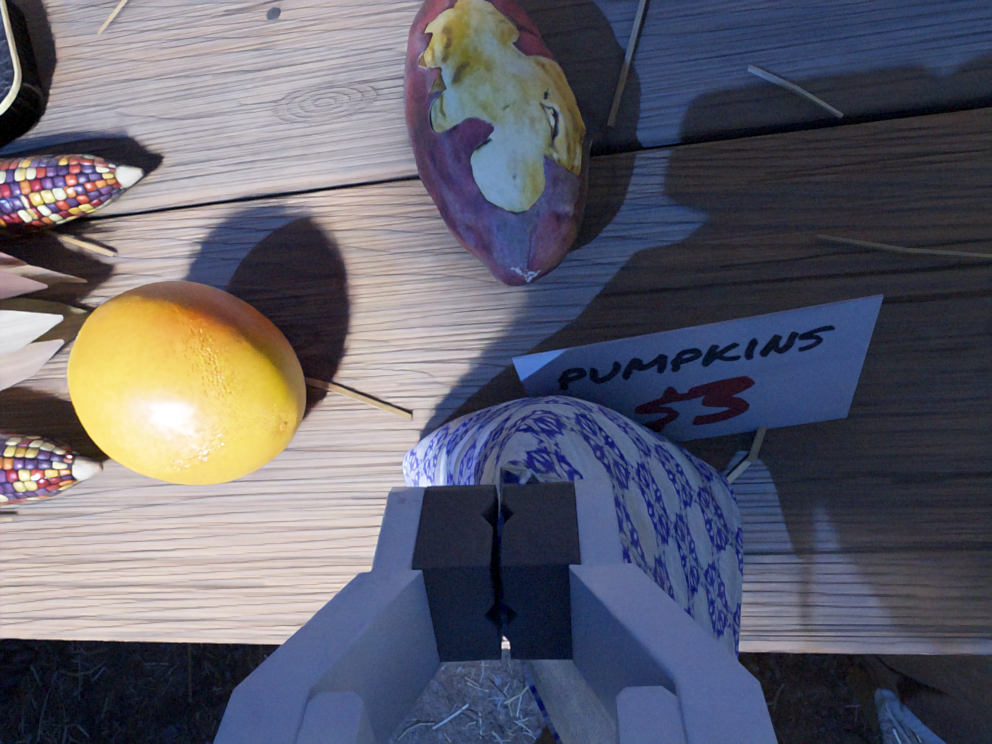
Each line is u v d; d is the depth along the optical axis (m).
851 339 0.231
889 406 0.272
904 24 0.309
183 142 0.381
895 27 0.309
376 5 0.376
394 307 0.329
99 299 0.367
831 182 0.298
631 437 0.192
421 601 0.089
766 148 0.308
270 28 0.388
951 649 0.248
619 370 0.241
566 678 0.117
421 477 0.263
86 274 0.373
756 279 0.295
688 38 0.330
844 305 0.217
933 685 0.778
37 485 0.321
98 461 0.343
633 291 0.305
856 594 0.258
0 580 0.339
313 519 0.312
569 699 0.111
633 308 0.304
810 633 0.258
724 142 0.314
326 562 0.305
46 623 0.328
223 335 0.267
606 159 0.324
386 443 0.313
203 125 0.381
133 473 0.337
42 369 0.364
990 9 0.302
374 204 0.345
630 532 0.146
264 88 0.378
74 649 1.314
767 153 0.308
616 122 0.327
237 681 1.231
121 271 0.369
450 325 0.320
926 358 0.273
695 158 0.314
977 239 0.280
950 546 0.255
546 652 0.096
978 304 0.274
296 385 0.286
